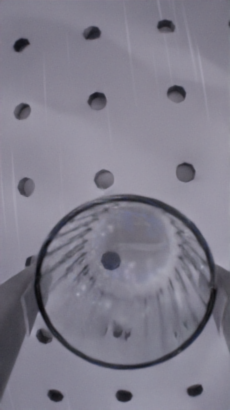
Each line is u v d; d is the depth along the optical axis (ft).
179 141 0.702
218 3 0.683
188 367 0.714
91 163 0.718
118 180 0.714
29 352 0.742
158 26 0.722
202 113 0.696
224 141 0.695
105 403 0.732
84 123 0.716
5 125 0.730
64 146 0.721
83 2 0.708
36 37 0.719
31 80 0.723
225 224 0.700
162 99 0.702
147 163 0.709
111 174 0.755
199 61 0.693
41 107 0.723
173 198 0.707
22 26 0.721
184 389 0.716
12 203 0.734
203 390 0.713
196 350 0.712
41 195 0.728
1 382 0.274
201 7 0.687
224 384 0.708
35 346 0.740
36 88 0.723
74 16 0.711
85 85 0.714
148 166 0.709
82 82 0.714
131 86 0.706
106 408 0.733
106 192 0.717
